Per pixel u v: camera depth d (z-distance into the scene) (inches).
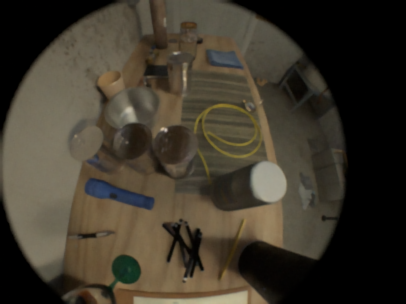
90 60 10.73
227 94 14.68
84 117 11.96
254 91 15.04
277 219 9.80
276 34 37.93
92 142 8.21
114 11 11.20
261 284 5.37
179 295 8.10
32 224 6.60
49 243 7.90
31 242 6.24
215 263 8.99
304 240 35.94
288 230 38.08
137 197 9.89
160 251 9.50
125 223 10.31
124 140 8.13
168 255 8.95
